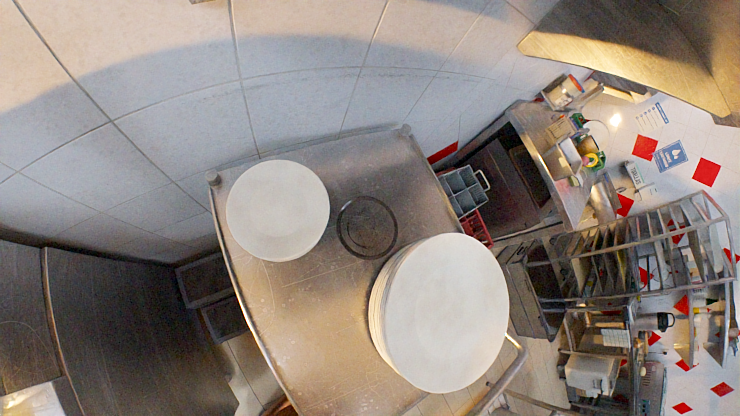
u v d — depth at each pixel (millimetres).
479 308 327
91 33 64
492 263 354
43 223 134
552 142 881
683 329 674
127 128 173
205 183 396
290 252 280
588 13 211
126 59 110
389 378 310
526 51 370
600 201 1285
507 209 1047
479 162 1118
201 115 245
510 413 904
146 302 430
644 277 1111
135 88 143
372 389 294
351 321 326
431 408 1039
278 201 305
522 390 1292
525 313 1326
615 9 163
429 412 1025
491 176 1077
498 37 340
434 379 252
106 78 107
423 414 1010
